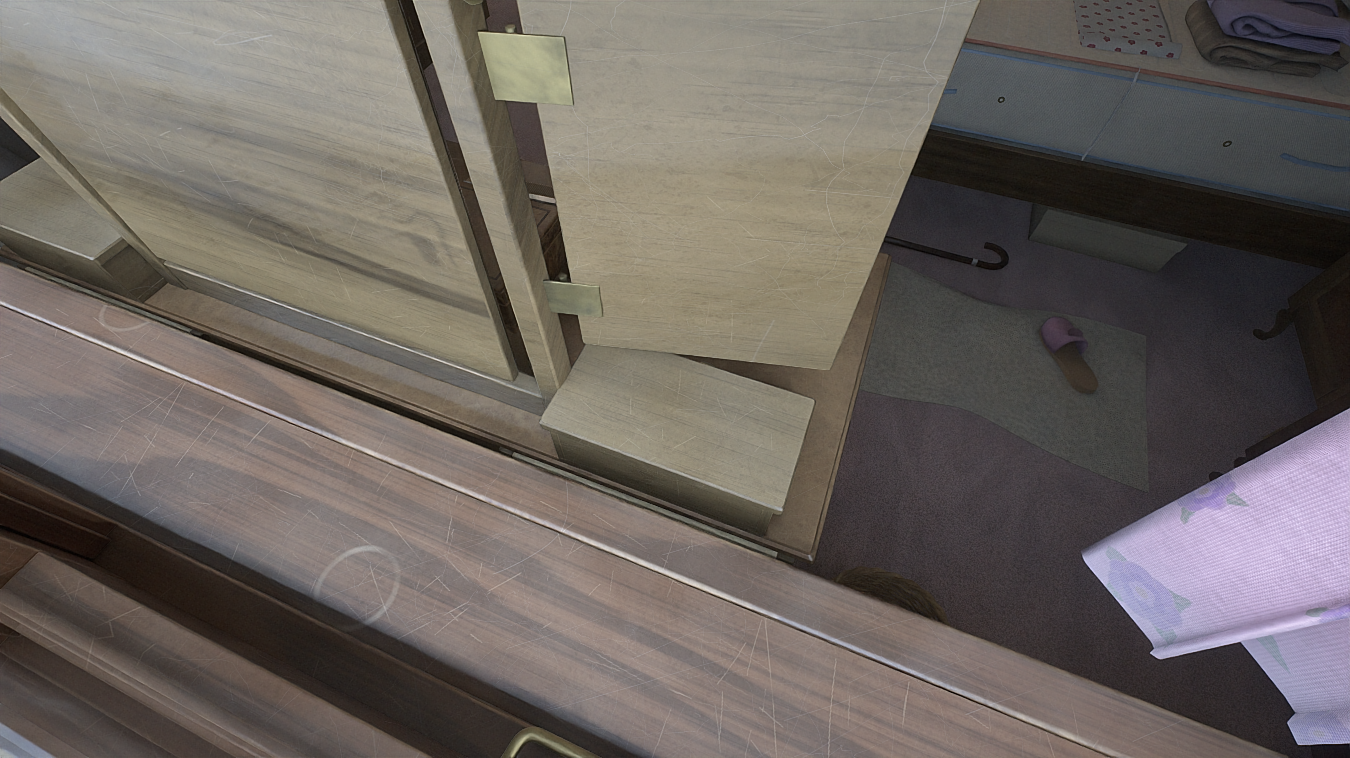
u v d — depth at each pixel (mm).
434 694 387
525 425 677
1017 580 1302
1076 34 1529
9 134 1828
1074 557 1331
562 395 595
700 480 543
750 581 463
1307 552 295
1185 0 1642
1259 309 1759
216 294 772
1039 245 1918
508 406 691
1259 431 1519
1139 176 1574
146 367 582
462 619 447
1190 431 1519
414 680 391
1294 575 304
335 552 476
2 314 622
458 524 490
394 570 468
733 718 409
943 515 1388
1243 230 1575
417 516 494
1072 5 1624
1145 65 1440
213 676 325
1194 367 1636
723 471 547
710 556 474
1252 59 1404
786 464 551
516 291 486
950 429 1522
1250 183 1515
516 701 415
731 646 436
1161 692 1176
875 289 799
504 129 377
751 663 429
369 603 453
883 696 417
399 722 374
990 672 426
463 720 378
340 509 497
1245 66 1427
